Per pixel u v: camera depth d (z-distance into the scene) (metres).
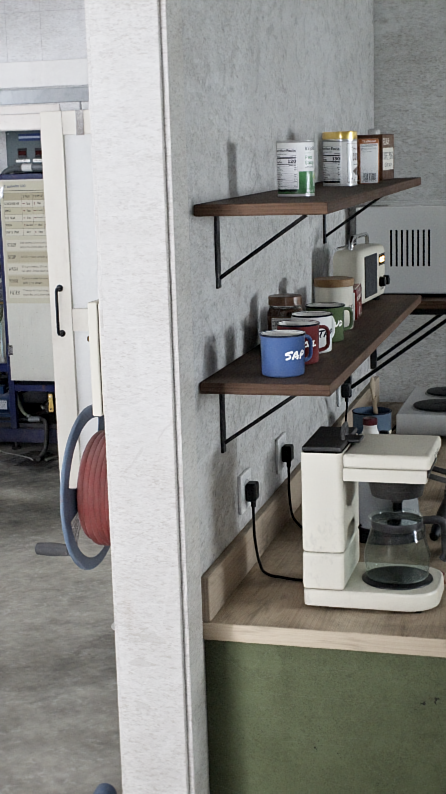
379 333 2.979
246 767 2.539
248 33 2.736
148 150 2.200
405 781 2.455
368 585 2.545
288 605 2.563
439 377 4.506
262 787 2.538
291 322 2.647
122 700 2.416
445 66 4.302
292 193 2.578
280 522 3.053
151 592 2.357
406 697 2.422
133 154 2.208
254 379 2.447
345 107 3.862
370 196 2.766
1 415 8.051
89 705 4.274
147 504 2.326
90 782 3.754
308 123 3.350
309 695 2.474
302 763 2.505
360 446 2.521
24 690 4.409
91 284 6.258
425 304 3.801
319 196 2.551
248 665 2.496
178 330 2.265
